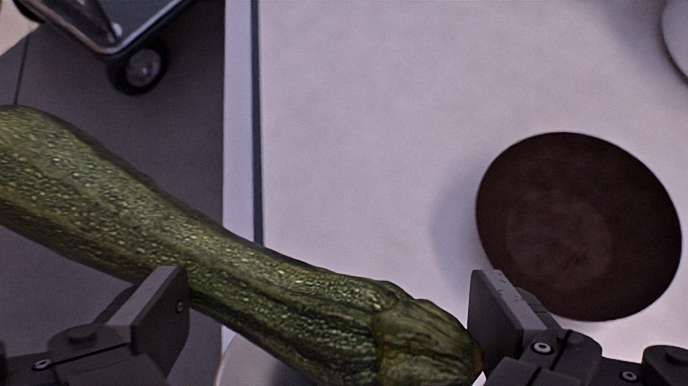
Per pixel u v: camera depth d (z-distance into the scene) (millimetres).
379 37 607
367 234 510
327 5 629
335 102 573
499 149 545
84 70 1684
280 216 520
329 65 593
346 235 511
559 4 622
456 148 547
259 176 538
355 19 619
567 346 100
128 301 119
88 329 101
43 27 1761
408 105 569
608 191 505
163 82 1658
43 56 1711
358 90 578
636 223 488
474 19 615
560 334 102
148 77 1600
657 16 612
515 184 512
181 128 1588
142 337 111
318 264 499
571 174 515
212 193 1498
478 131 554
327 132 558
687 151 540
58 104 1633
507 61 590
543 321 122
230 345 213
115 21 1384
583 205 516
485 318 132
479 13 619
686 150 540
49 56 1710
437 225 513
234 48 609
